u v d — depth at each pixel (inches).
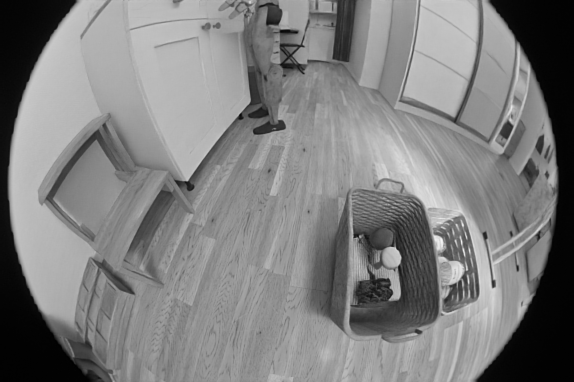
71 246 10.02
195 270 18.50
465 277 11.26
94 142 14.90
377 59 59.04
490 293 9.03
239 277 18.36
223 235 22.09
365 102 55.13
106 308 9.40
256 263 19.65
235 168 30.85
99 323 7.14
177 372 8.40
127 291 13.46
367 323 12.90
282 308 15.97
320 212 24.58
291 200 26.07
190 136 22.18
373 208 19.50
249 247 21.06
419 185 27.84
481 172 31.47
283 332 14.03
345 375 9.52
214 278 18.05
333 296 15.81
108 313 9.05
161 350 10.09
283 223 23.46
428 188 27.27
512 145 33.48
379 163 31.91
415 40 32.01
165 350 10.28
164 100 15.16
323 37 100.99
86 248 13.31
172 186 18.82
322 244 21.27
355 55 78.43
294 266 19.41
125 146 19.52
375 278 15.81
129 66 9.50
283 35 78.82
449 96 41.47
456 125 46.76
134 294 14.48
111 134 13.22
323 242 21.46
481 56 17.88
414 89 46.95
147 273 17.10
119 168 19.08
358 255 17.76
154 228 22.06
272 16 19.45
